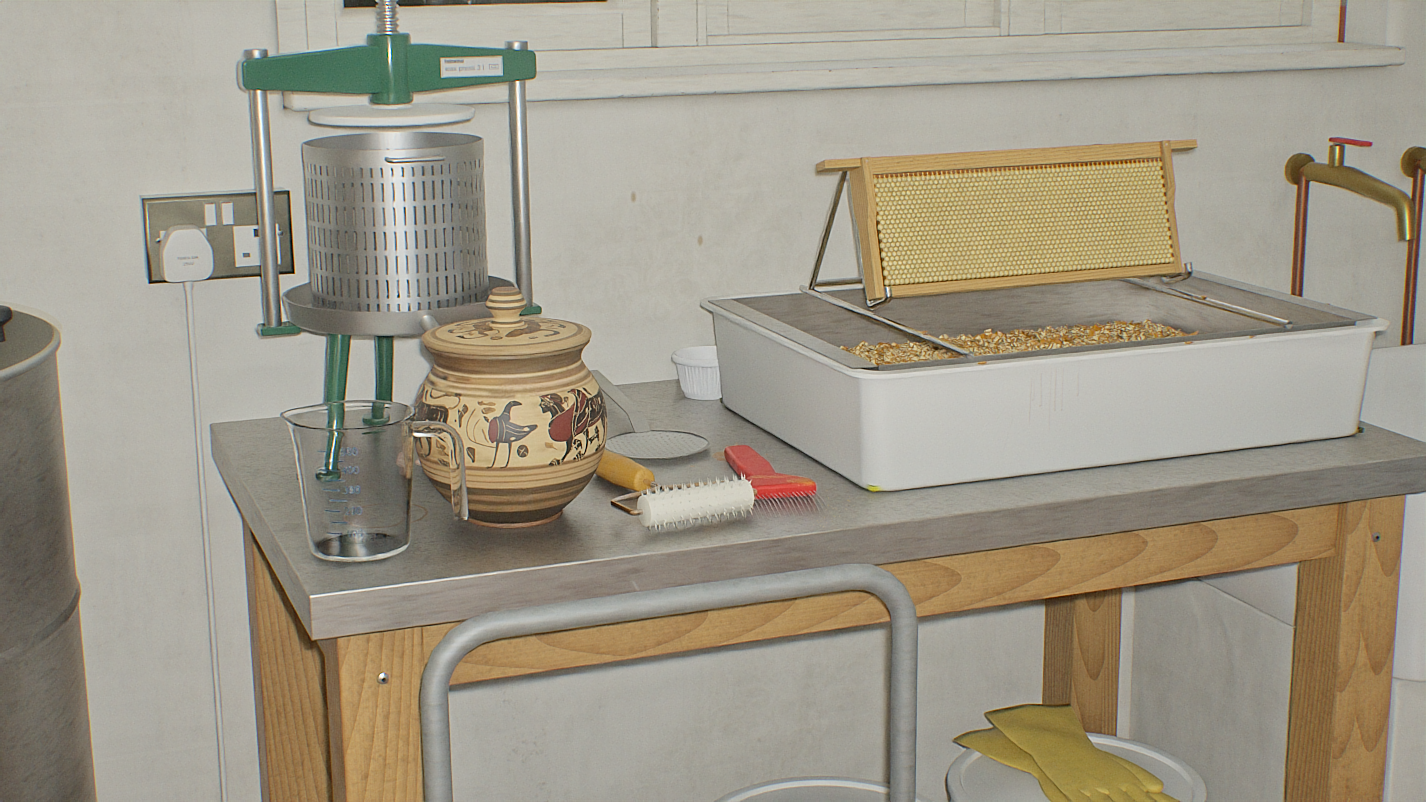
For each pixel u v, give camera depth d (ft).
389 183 5.946
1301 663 6.581
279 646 6.782
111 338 6.622
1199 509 5.947
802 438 6.269
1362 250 8.414
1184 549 6.142
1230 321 7.008
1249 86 8.034
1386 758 6.568
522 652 5.412
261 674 6.783
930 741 8.159
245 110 6.620
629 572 5.313
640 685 7.620
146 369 6.685
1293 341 6.232
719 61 7.568
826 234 6.738
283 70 5.974
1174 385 6.114
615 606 5.047
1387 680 6.492
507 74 6.224
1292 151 8.178
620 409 6.919
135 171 6.534
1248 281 8.238
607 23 7.443
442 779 4.973
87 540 6.739
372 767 5.274
